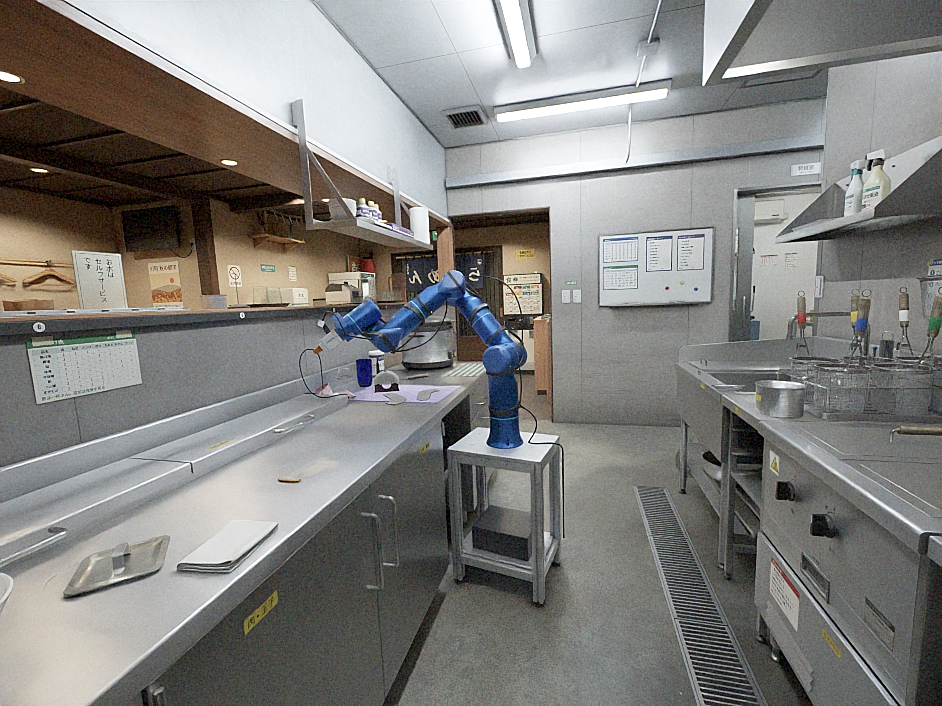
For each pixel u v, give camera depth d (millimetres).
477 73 2665
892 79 1761
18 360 926
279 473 1052
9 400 911
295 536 781
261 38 1651
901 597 766
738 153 3293
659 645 1433
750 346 2352
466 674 1351
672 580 1756
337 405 1643
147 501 922
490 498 2539
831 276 2193
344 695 954
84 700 453
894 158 1750
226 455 1123
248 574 669
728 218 3437
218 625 622
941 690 725
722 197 3429
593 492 2564
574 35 2315
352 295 2367
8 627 564
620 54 2516
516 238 6673
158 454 1088
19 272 3825
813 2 1437
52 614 586
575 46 2418
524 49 2309
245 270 4836
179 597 610
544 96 3005
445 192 3959
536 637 1487
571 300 3835
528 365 6568
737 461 1717
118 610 588
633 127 3524
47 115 2525
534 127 3545
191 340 1342
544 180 3757
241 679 664
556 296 3864
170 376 1272
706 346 2408
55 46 1116
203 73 1392
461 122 3382
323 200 2851
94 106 1446
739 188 3384
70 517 777
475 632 1520
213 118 1571
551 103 3056
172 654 543
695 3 2096
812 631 1035
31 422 947
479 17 2137
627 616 1567
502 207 3881
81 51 1142
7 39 1081
